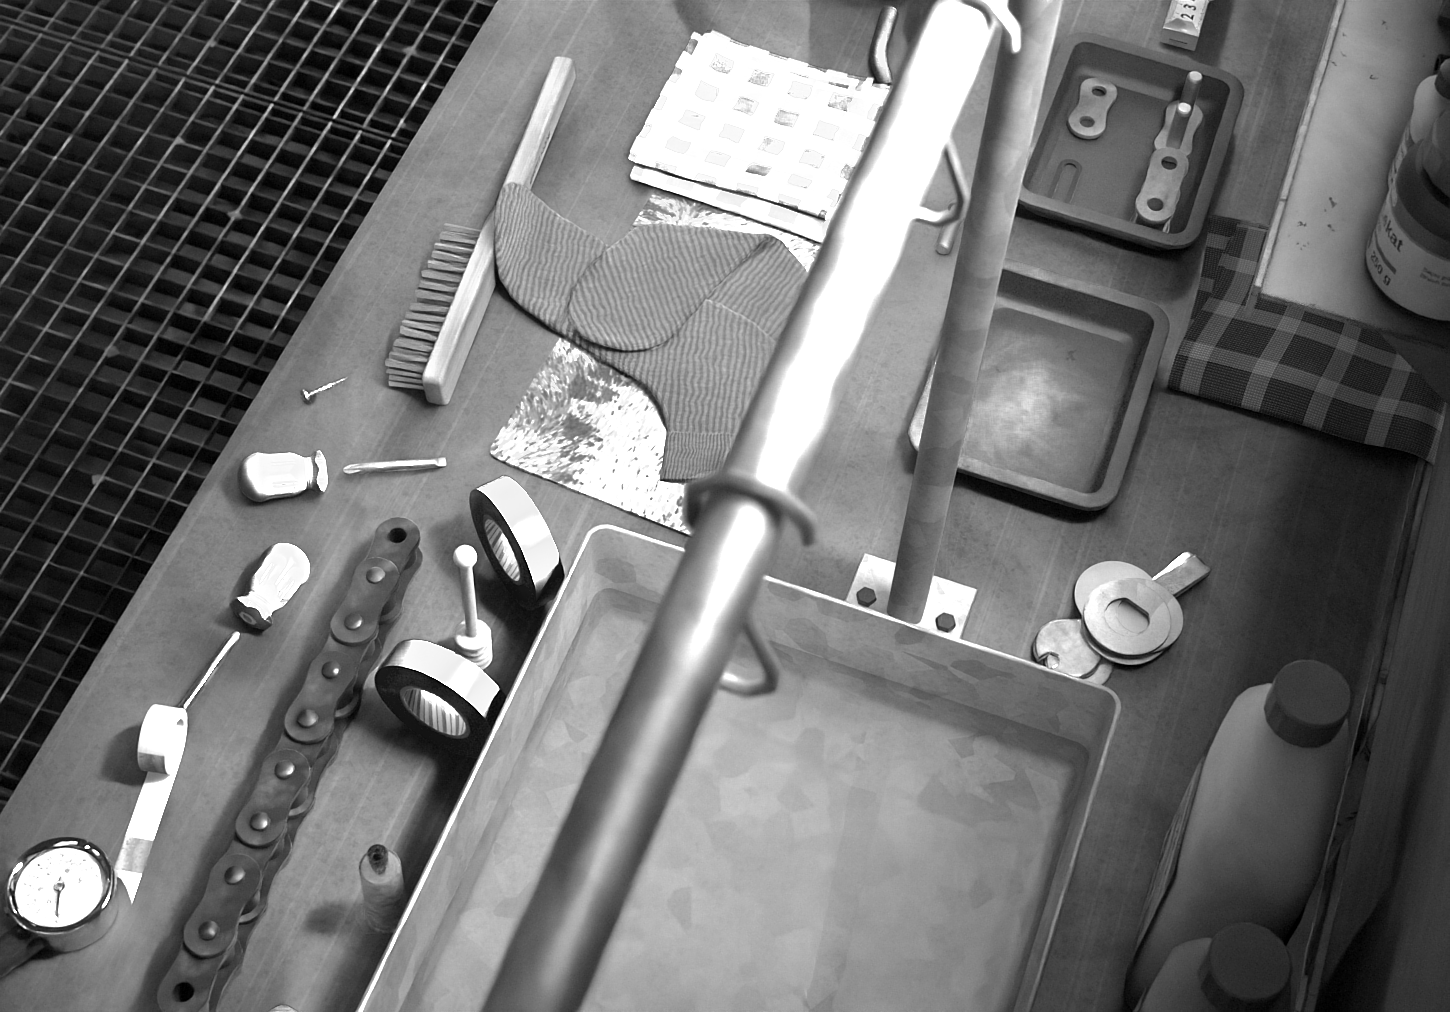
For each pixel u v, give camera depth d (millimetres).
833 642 1246
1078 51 1572
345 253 1454
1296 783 1050
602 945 528
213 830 1220
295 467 1327
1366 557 1365
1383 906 1073
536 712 1225
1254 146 1555
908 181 663
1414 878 1018
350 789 1239
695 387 1394
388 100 2722
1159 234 1470
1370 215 1169
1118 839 1248
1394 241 1107
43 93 3234
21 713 2249
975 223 1034
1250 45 1611
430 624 1301
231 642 1271
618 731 554
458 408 1389
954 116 689
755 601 1242
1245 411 1423
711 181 1486
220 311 2553
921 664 1234
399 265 1451
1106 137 1549
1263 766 1054
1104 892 1230
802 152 1514
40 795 1226
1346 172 1186
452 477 1360
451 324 1390
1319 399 1425
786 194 1476
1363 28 1249
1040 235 1497
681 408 1387
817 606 1227
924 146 672
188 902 1196
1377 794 1195
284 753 1206
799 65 1568
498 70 1554
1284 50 1610
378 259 1453
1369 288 1141
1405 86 1225
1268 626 1333
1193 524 1372
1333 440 1414
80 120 2687
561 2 1596
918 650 1226
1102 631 1305
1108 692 1197
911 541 1245
